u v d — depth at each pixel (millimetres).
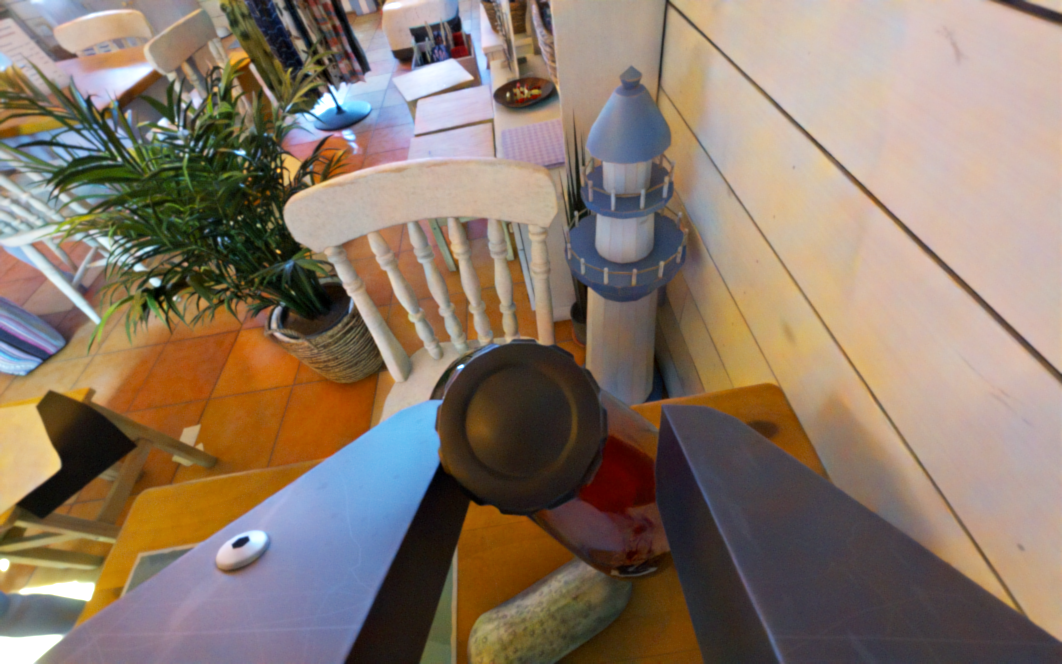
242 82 2577
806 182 465
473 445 71
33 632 815
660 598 343
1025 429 281
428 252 733
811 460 393
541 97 1449
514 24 1784
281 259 1097
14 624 793
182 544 426
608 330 946
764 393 440
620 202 688
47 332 1732
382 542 57
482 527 396
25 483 862
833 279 446
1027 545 292
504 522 396
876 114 357
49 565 1162
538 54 1719
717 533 59
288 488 68
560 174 1155
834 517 61
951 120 295
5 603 779
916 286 346
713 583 61
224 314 1789
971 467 324
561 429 70
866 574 52
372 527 60
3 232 1572
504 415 70
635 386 1123
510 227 1416
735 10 551
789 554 54
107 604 400
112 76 1566
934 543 371
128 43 1913
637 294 791
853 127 385
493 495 67
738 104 583
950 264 314
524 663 294
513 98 1482
